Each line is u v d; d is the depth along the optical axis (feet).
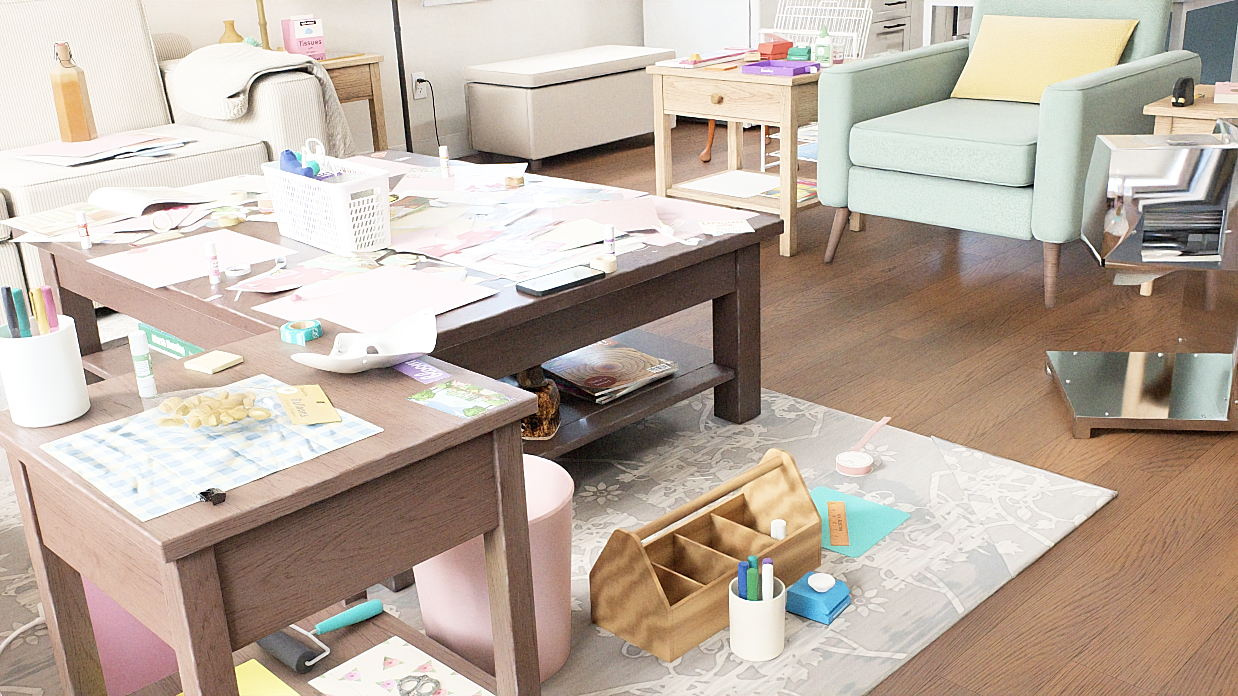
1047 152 10.454
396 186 9.880
